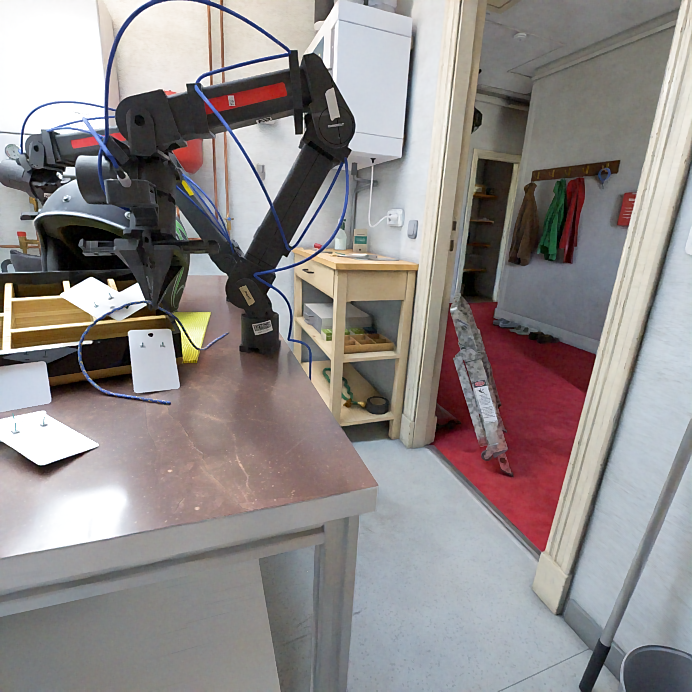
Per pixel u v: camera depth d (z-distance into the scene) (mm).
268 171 2223
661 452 841
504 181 5848
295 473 329
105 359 472
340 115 524
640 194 839
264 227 561
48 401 421
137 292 576
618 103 3302
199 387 483
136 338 486
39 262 830
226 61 1994
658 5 2808
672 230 796
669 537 832
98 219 633
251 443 369
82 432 370
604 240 3503
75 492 291
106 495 290
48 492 289
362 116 1682
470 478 1713
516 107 5066
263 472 328
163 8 1840
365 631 1039
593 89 3505
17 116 1533
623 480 925
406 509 1504
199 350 603
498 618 1092
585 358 3489
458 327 1663
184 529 269
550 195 4025
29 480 300
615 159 3361
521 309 4496
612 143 3376
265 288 582
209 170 2118
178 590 882
